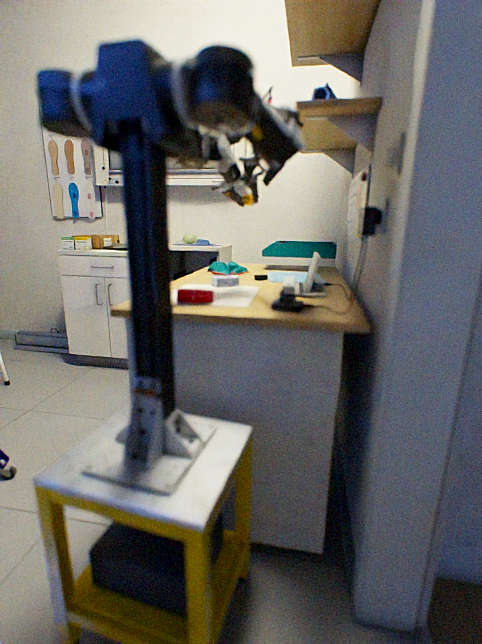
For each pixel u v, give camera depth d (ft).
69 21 7.459
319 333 2.880
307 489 3.273
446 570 3.282
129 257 2.227
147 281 2.238
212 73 1.767
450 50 1.869
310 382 3.002
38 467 4.718
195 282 4.447
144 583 2.524
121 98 1.908
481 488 3.019
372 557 2.756
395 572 2.753
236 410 3.197
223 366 3.110
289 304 3.042
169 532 2.061
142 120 1.988
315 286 3.754
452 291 2.166
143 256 2.196
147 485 2.206
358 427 3.481
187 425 2.638
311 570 3.372
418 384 2.348
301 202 7.541
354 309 3.162
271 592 3.166
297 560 3.470
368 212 2.820
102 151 7.731
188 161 3.060
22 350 8.914
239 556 3.007
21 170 8.491
